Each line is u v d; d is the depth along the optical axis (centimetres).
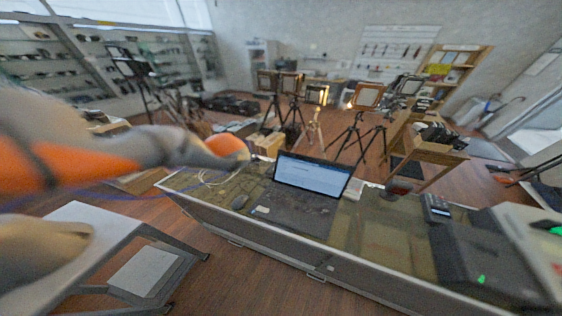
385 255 54.2
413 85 137.9
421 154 134.1
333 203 69.2
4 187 21.3
